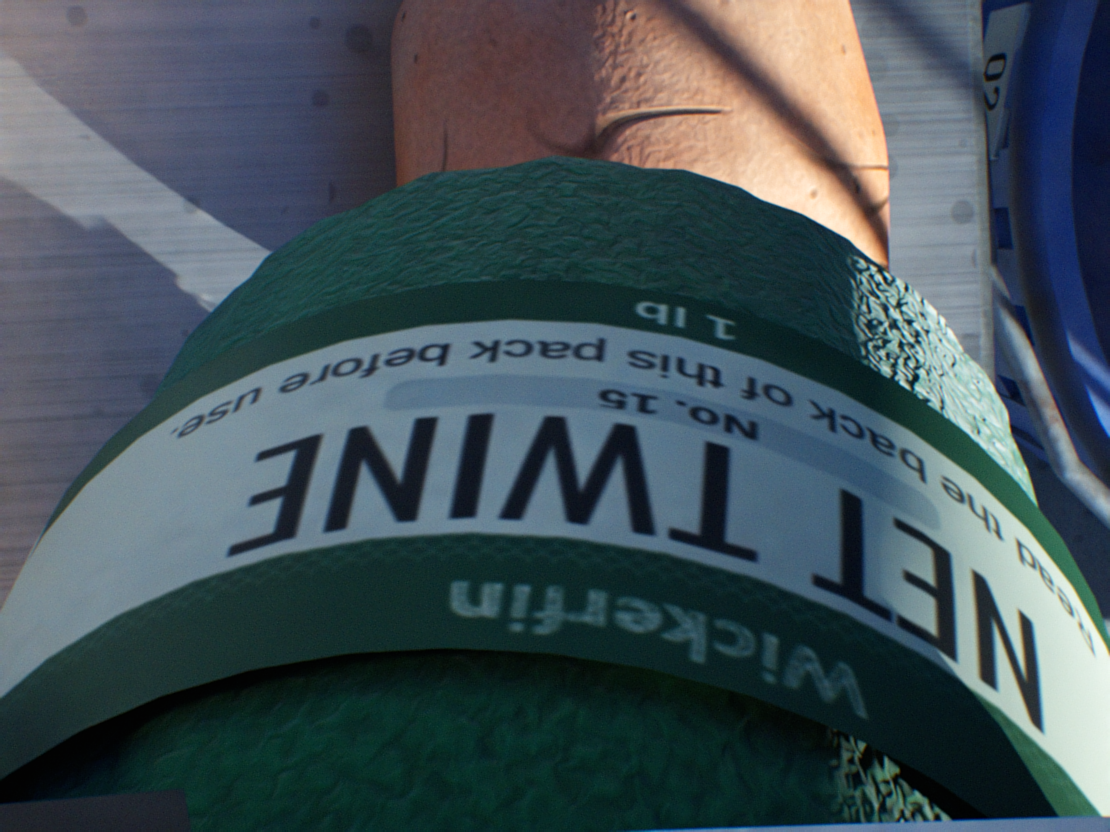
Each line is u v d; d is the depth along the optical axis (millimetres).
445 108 457
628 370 161
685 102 442
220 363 175
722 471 154
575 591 142
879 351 184
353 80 517
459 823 130
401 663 141
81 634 152
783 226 193
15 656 158
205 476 159
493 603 141
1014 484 176
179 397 175
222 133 512
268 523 151
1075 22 1100
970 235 546
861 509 156
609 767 134
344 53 517
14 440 507
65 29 505
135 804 93
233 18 512
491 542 145
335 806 132
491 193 192
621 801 132
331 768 135
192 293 513
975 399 194
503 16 448
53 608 159
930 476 165
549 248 182
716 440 156
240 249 514
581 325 166
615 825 131
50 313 507
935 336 196
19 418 507
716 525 149
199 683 140
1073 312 1106
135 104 509
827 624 145
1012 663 154
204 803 136
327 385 163
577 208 188
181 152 511
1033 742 150
